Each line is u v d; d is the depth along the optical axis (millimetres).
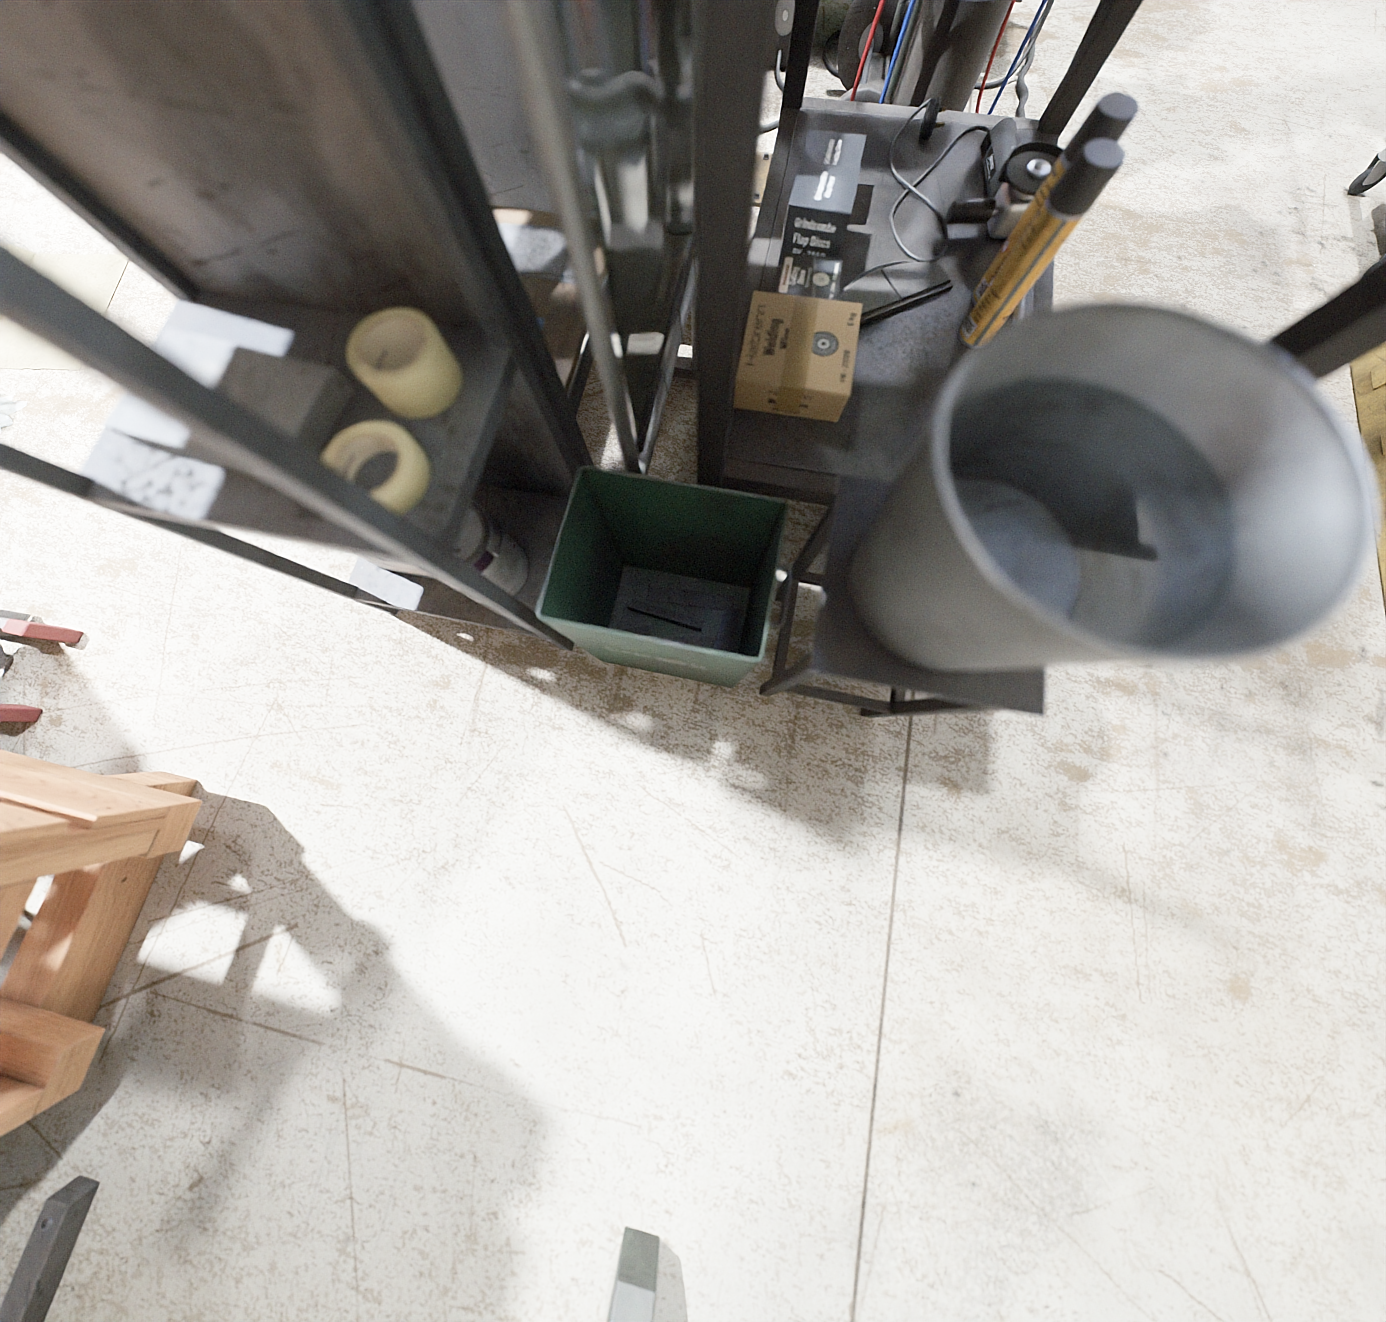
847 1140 695
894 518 325
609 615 885
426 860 810
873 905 768
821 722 841
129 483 451
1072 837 782
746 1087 715
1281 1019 711
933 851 784
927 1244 663
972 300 757
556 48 609
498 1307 664
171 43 293
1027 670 437
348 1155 713
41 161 385
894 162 837
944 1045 719
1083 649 240
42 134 370
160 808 698
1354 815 774
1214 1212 660
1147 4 1264
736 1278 662
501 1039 742
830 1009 735
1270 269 1042
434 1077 733
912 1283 654
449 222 354
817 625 454
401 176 327
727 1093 714
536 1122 714
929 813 799
